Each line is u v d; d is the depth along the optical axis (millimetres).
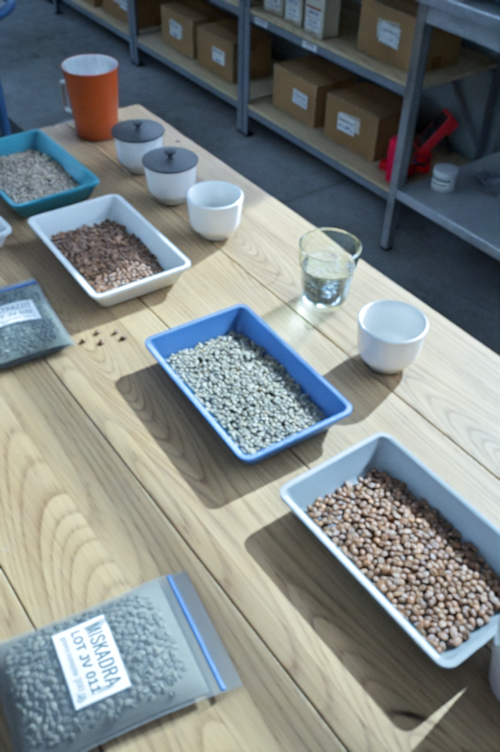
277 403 886
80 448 846
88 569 733
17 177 1261
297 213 3021
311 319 1028
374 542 751
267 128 3585
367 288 1084
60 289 1063
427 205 2586
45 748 592
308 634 689
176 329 949
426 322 922
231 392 893
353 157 3062
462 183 2707
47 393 909
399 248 2853
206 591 718
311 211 3035
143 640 647
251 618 699
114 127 1289
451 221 2514
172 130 1444
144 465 831
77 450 844
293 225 1204
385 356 911
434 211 2559
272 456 845
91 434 862
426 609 700
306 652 676
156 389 919
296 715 634
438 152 3114
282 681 656
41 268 1099
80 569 732
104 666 625
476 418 897
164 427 873
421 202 2600
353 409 903
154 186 1207
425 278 2714
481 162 2830
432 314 1043
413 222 2994
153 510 786
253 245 1158
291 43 3732
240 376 913
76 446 848
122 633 649
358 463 817
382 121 2935
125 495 800
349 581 730
